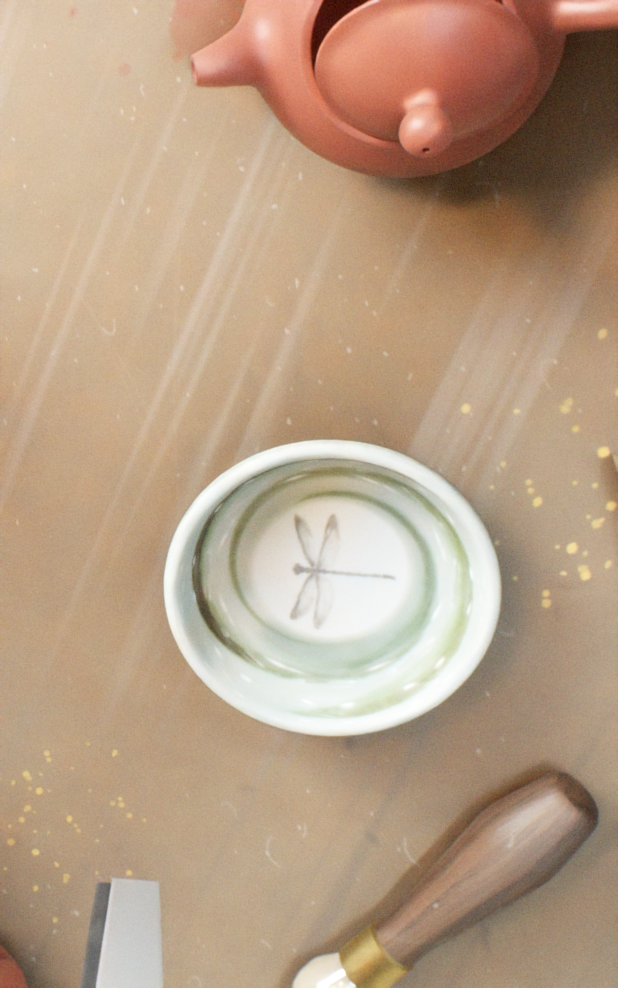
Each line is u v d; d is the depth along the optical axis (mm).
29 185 542
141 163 535
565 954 620
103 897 231
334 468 550
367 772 604
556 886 610
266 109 524
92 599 593
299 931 632
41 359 563
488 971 627
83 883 637
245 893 629
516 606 573
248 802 615
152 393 562
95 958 221
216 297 548
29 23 524
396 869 617
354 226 533
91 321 556
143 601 591
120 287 551
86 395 566
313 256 539
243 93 523
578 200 521
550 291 533
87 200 542
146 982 216
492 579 545
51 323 558
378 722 569
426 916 597
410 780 603
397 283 538
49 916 644
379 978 608
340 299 542
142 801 620
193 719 605
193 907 634
